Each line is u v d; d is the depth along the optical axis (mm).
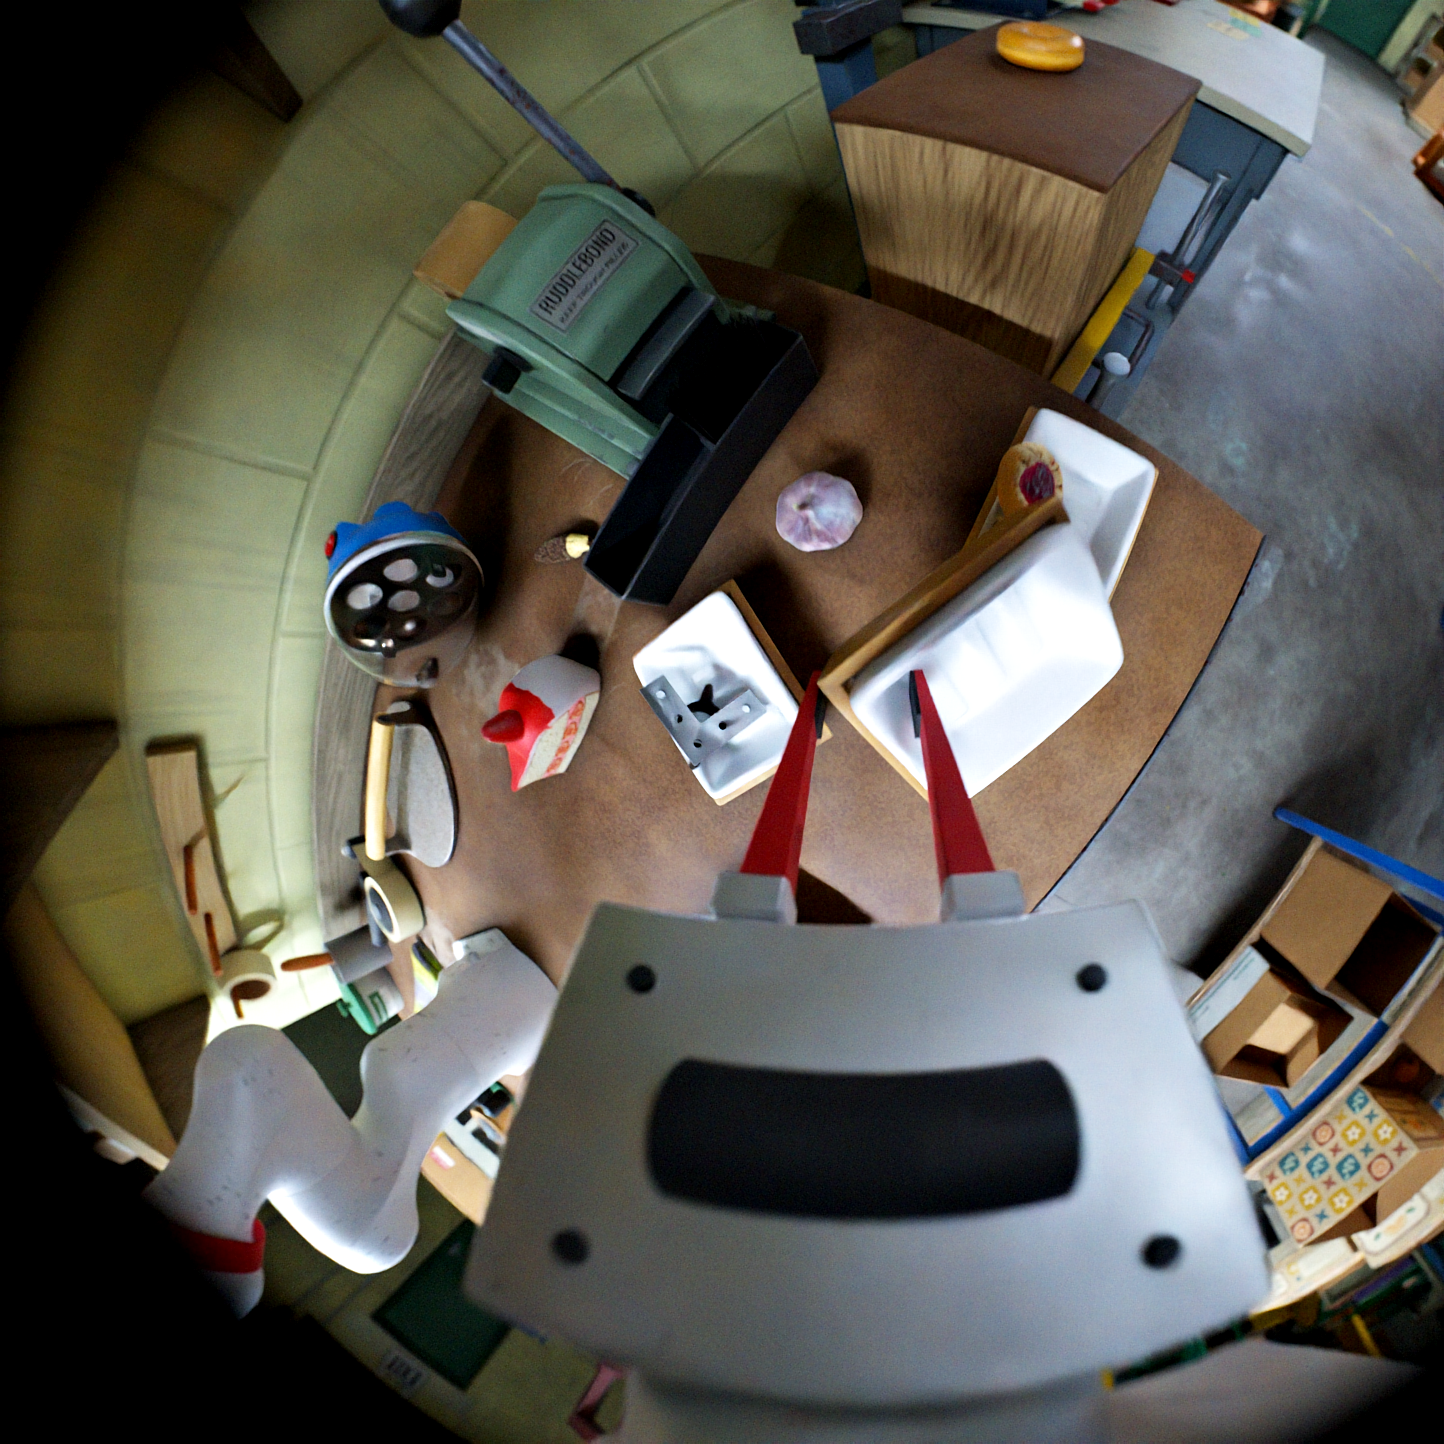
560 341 191
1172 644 281
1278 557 1006
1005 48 183
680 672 306
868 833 311
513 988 323
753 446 302
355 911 441
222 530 154
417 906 394
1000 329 448
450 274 175
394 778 393
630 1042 55
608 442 333
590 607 346
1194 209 760
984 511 266
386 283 198
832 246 726
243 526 177
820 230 665
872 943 77
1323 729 975
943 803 123
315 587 292
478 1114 354
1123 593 286
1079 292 358
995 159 225
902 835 308
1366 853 612
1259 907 995
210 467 119
